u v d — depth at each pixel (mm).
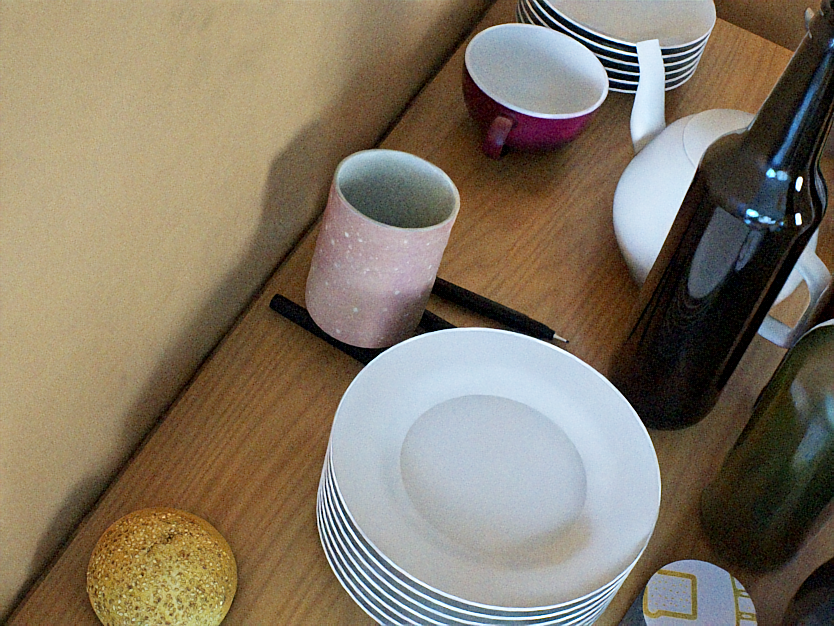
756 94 978
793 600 615
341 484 590
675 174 740
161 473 660
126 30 455
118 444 653
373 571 583
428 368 647
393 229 653
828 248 874
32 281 476
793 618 601
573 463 634
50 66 415
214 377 707
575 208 850
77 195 480
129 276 567
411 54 855
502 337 667
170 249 601
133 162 516
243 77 588
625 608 657
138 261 569
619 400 653
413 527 586
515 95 907
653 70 810
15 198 434
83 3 416
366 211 726
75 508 632
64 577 610
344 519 588
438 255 685
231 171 632
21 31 387
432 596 570
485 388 654
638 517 609
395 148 857
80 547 623
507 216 833
